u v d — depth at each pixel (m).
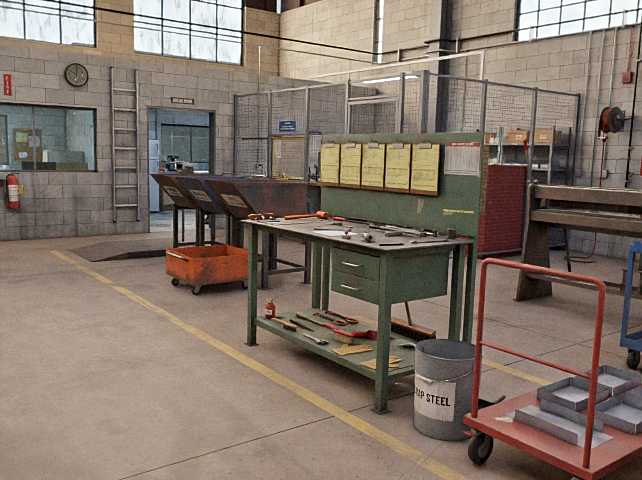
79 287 6.024
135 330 4.637
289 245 9.191
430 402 2.962
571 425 2.658
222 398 3.398
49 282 6.211
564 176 9.440
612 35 8.734
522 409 2.814
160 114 13.953
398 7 12.119
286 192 6.261
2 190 8.784
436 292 3.488
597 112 8.955
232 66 14.886
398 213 3.998
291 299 5.766
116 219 9.827
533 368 4.030
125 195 9.866
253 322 4.331
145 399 3.356
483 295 2.636
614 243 8.890
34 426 2.994
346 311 5.377
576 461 2.342
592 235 9.153
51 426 2.999
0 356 3.980
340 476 2.605
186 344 4.333
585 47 9.067
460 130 10.451
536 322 5.183
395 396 3.494
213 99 10.581
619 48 8.665
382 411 3.263
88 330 4.604
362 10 12.979
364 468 2.678
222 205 6.700
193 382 3.622
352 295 3.397
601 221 5.311
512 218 8.658
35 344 4.242
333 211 4.554
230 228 6.657
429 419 2.977
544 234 6.056
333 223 4.124
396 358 3.521
